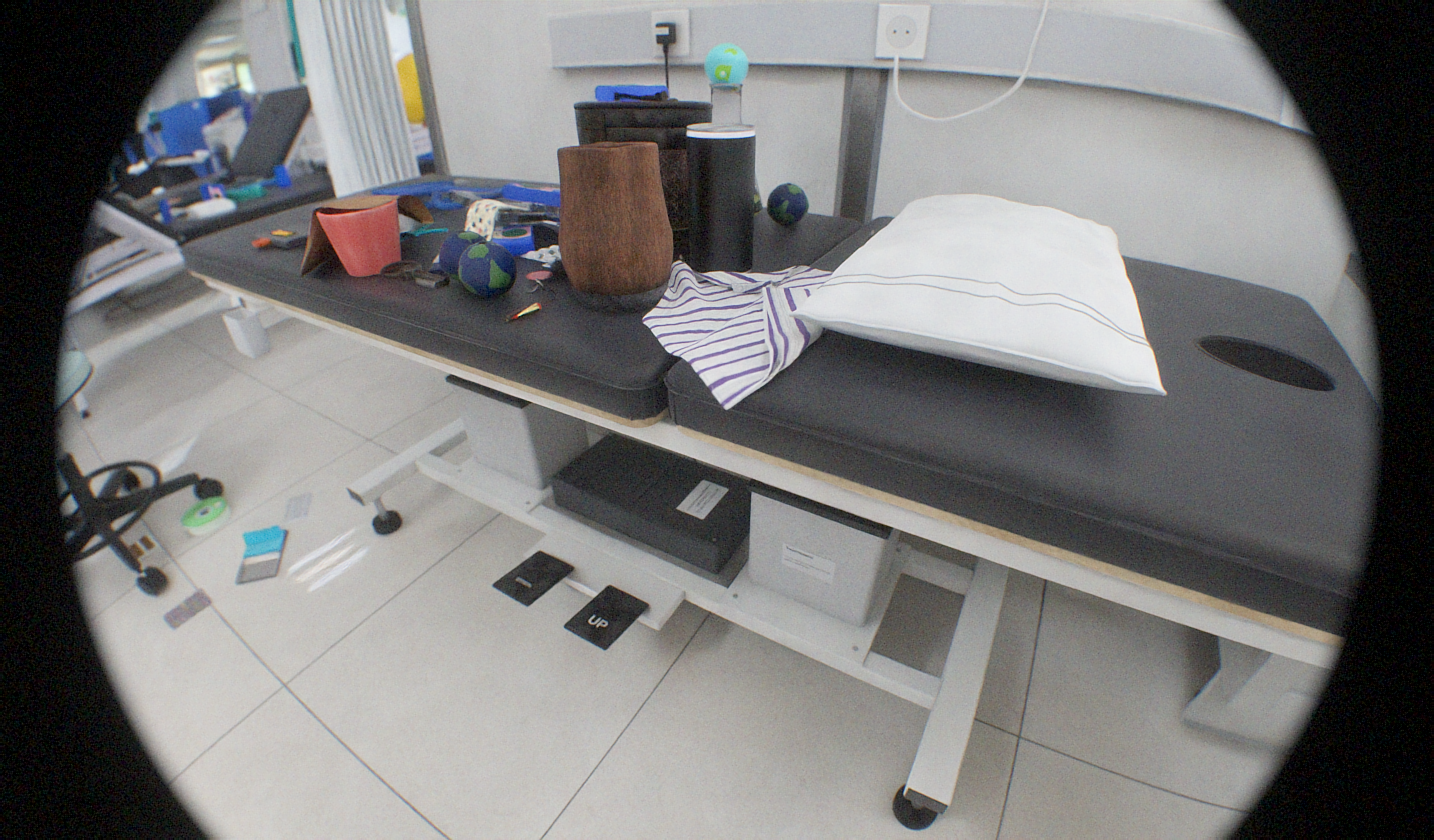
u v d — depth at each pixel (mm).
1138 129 816
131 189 3122
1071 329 438
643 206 594
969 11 813
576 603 1172
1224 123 745
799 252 843
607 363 558
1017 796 834
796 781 873
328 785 838
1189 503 357
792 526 898
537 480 1224
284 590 1178
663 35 1037
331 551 1282
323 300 780
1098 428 431
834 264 760
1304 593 317
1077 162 886
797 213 933
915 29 856
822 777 877
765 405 476
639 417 568
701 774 884
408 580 1216
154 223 1864
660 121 726
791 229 948
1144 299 671
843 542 860
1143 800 803
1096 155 866
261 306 956
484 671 1036
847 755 906
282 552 1274
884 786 861
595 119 733
